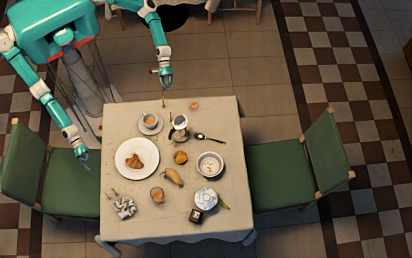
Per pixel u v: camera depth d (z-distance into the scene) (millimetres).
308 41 3324
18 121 1849
